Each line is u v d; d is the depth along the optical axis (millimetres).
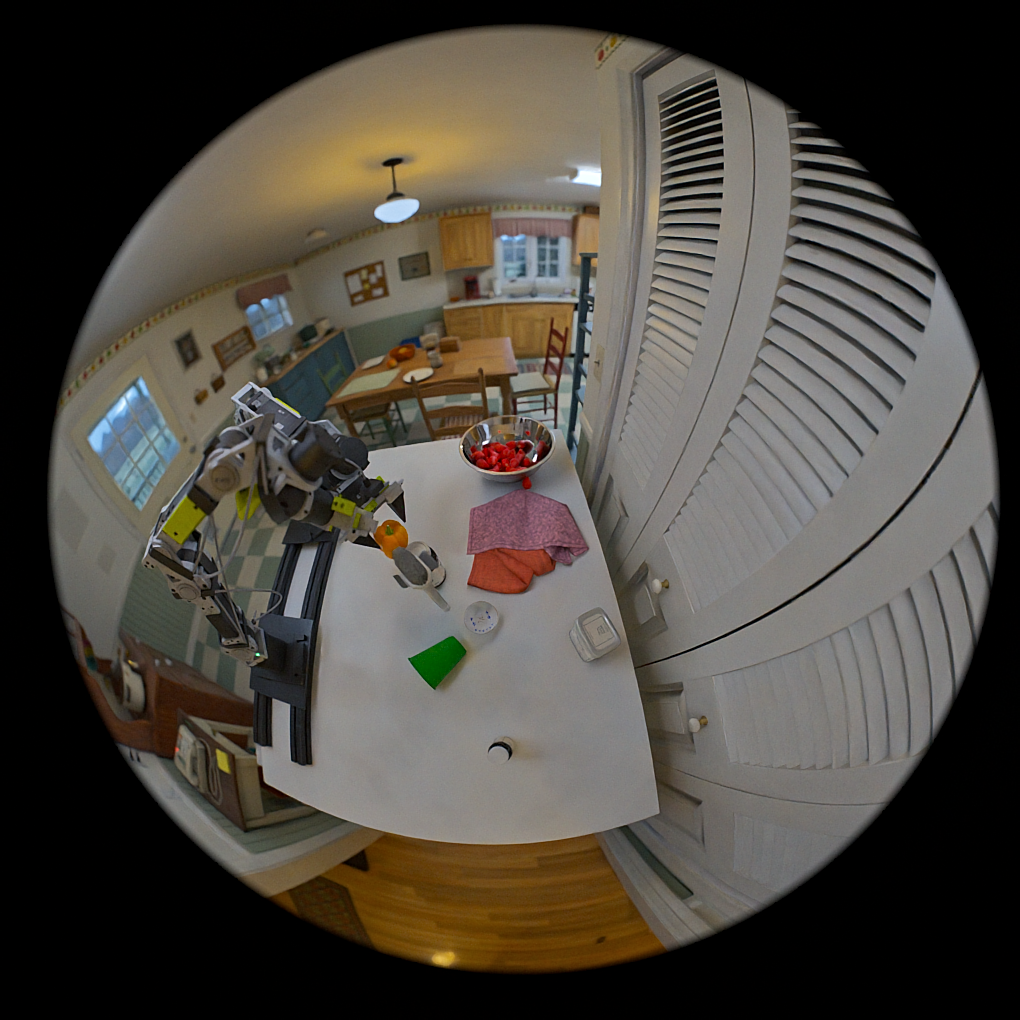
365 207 1247
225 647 250
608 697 439
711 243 228
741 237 159
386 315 3155
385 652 500
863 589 107
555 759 360
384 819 231
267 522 1786
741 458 307
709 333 306
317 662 459
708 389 347
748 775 168
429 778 322
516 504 739
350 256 2278
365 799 257
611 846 362
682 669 445
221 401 1511
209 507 167
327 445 270
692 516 455
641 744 362
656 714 527
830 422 155
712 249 225
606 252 511
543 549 651
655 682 556
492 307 2906
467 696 450
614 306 545
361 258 2360
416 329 3450
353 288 2676
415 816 252
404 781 309
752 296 197
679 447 459
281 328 2323
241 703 652
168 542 132
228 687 807
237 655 276
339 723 372
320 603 552
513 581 605
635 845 331
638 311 490
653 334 474
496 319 3044
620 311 530
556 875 377
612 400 719
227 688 799
